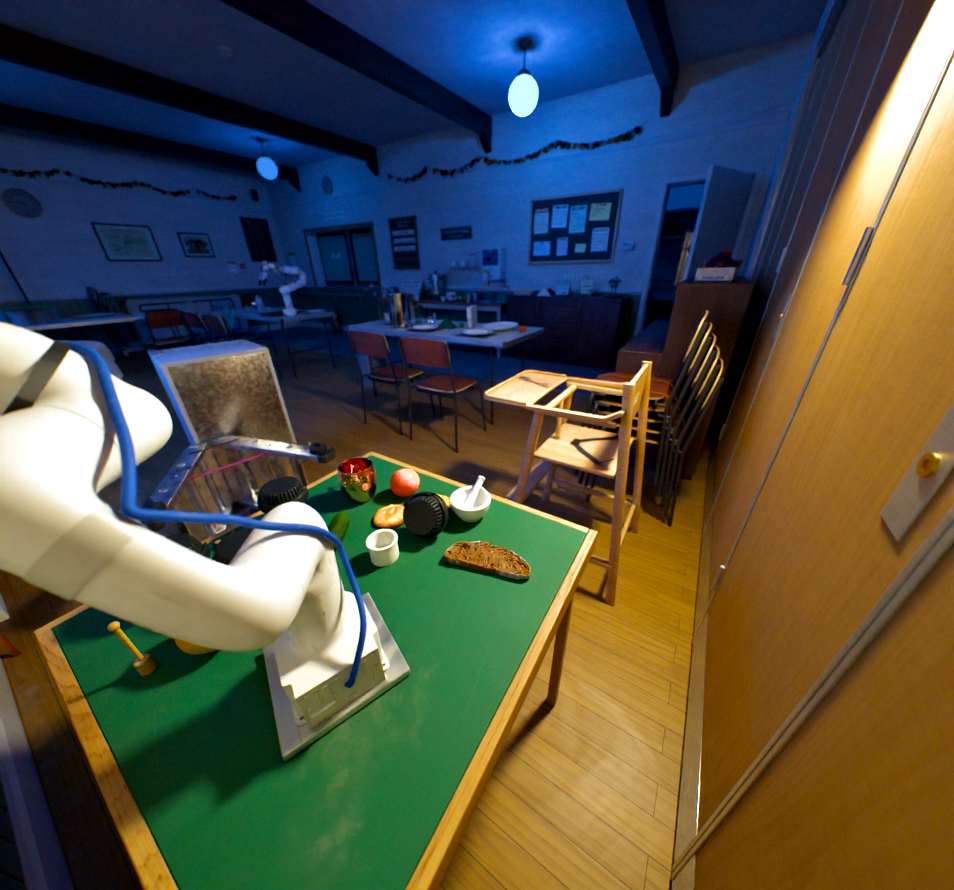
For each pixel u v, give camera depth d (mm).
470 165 4851
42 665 1231
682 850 745
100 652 556
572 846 827
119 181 5576
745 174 3389
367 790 403
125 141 4758
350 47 2842
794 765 434
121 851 832
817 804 374
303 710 425
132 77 3299
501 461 2466
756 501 934
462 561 696
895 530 368
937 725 266
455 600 632
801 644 498
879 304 551
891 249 562
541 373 1668
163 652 554
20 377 279
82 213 5338
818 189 1265
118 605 258
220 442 1840
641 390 1355
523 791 915
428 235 5694
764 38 3036
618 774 942
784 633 560
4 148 4657
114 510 257
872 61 1011
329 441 2798
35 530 228
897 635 329
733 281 1836
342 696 459
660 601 1423
